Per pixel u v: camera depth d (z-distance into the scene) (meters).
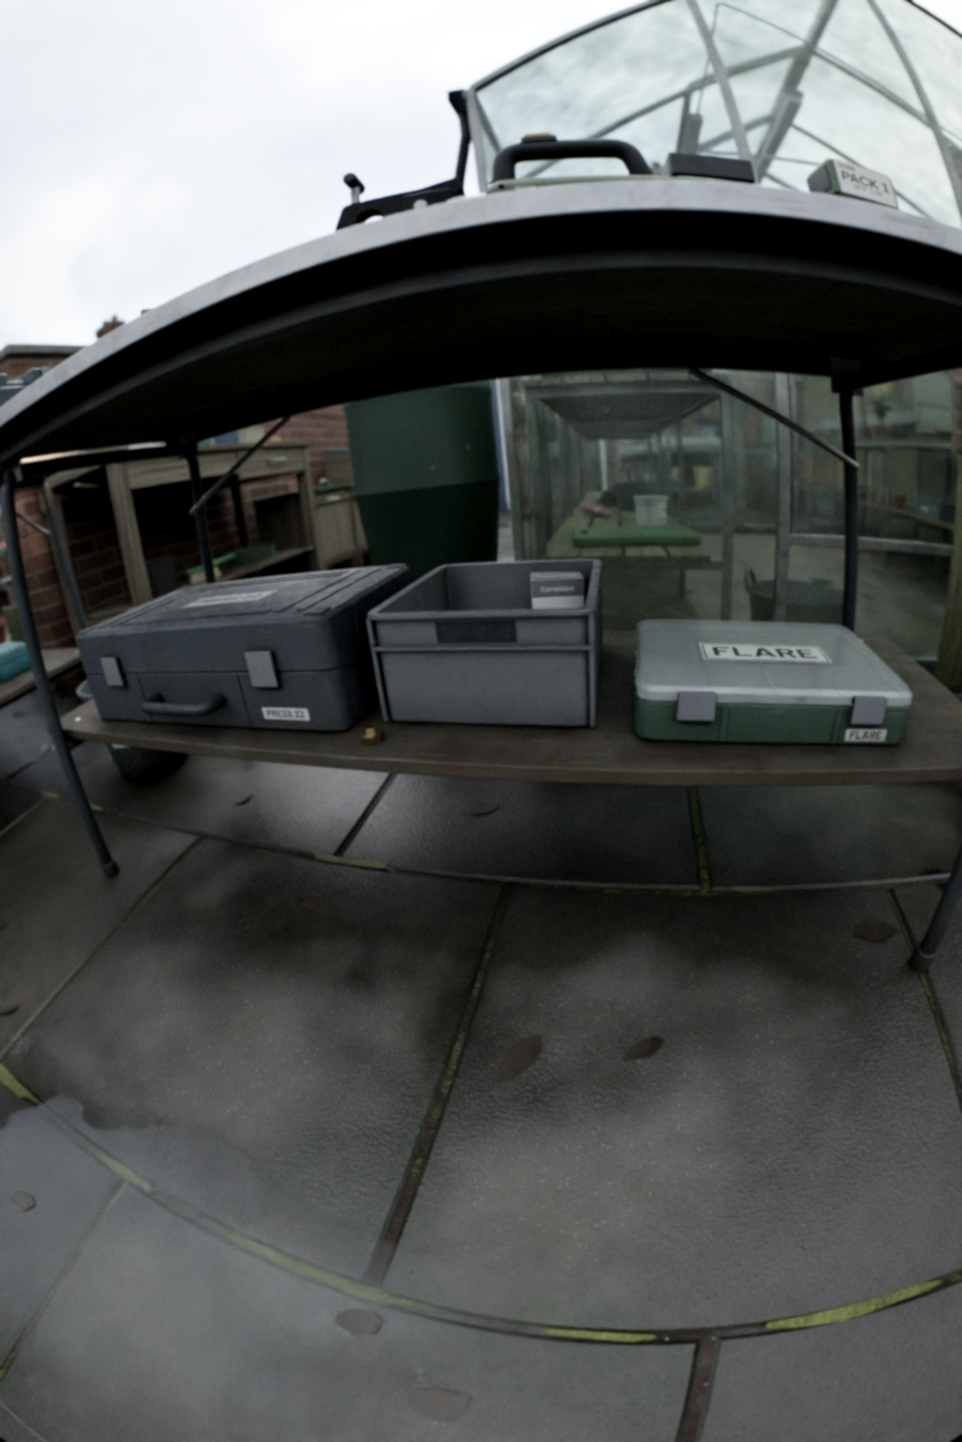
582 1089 0.465
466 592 0.863
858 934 0.570
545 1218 0.331
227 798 1.072
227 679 0.652
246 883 0.820
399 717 0.652
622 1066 0.484
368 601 0.692
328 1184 0.369
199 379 0.608
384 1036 0.551
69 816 1.015
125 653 0.682
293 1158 0.394
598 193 0.258
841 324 0.472
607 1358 0.180
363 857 0.874
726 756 0.512
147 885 0.809
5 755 1.343
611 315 0.556
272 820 0.990
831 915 0.617
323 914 0.752
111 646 0.685
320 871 0.845
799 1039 0.460
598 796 0.977
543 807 0.964
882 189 0.225
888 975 0.496
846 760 0.470
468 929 0.710
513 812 0.959
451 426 1.229
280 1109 0.451
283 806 1.034
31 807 1.049
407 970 0.647
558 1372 0.173
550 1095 0.463
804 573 2.539
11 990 0.544
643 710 0.547
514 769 0.544
